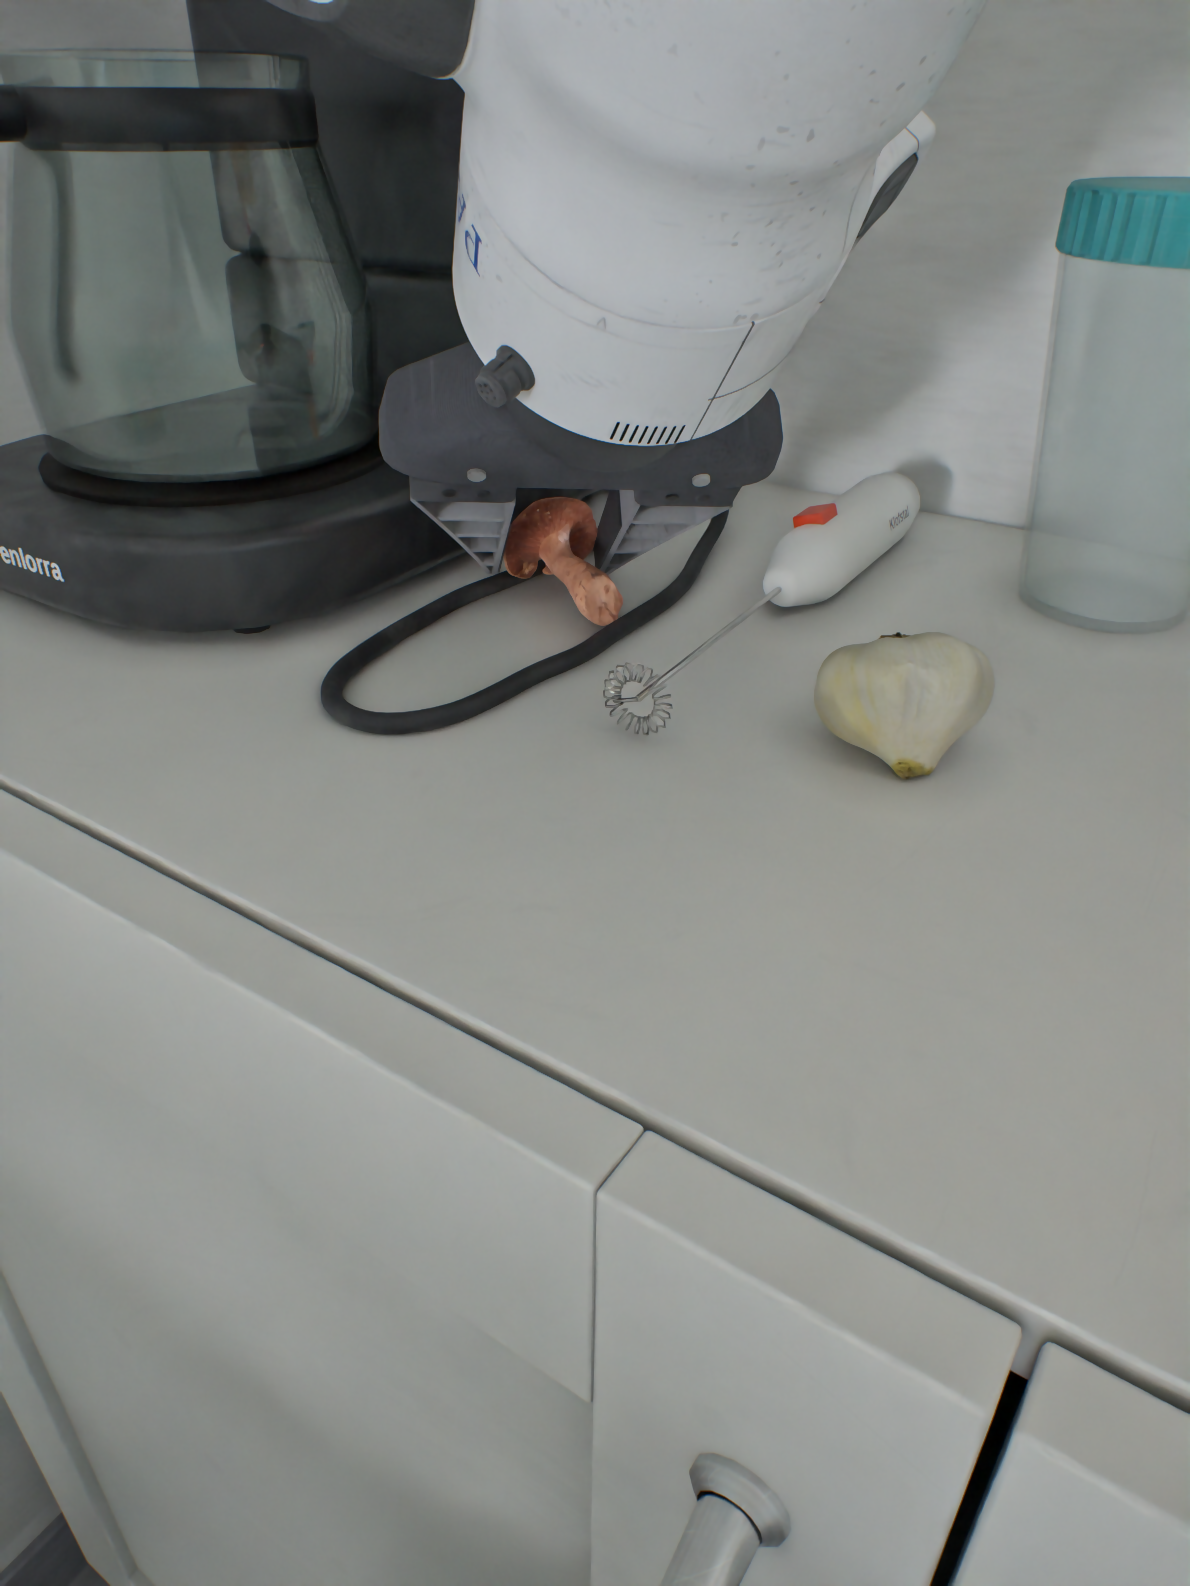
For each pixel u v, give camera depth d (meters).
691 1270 0.186
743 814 0.292
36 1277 0.506
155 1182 0.350
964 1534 0.463
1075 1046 0.220
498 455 0.317
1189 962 0.242
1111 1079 0.213
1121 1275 0.177
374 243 0.464
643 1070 0.215
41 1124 0.393
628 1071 0.214
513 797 0.299
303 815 0.291
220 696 0.349
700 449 0.322
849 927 0.252
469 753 0.319
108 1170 0.372
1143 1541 0.153
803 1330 0.176
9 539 0.385
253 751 0.320
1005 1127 0.203
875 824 0.288
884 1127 0.203
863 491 0.439
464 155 0.226
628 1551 0.251
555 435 0.297
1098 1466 0.154
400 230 0.454
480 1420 0.286
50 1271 0.485
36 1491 0.788
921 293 0.473
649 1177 0.195
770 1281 0.178
